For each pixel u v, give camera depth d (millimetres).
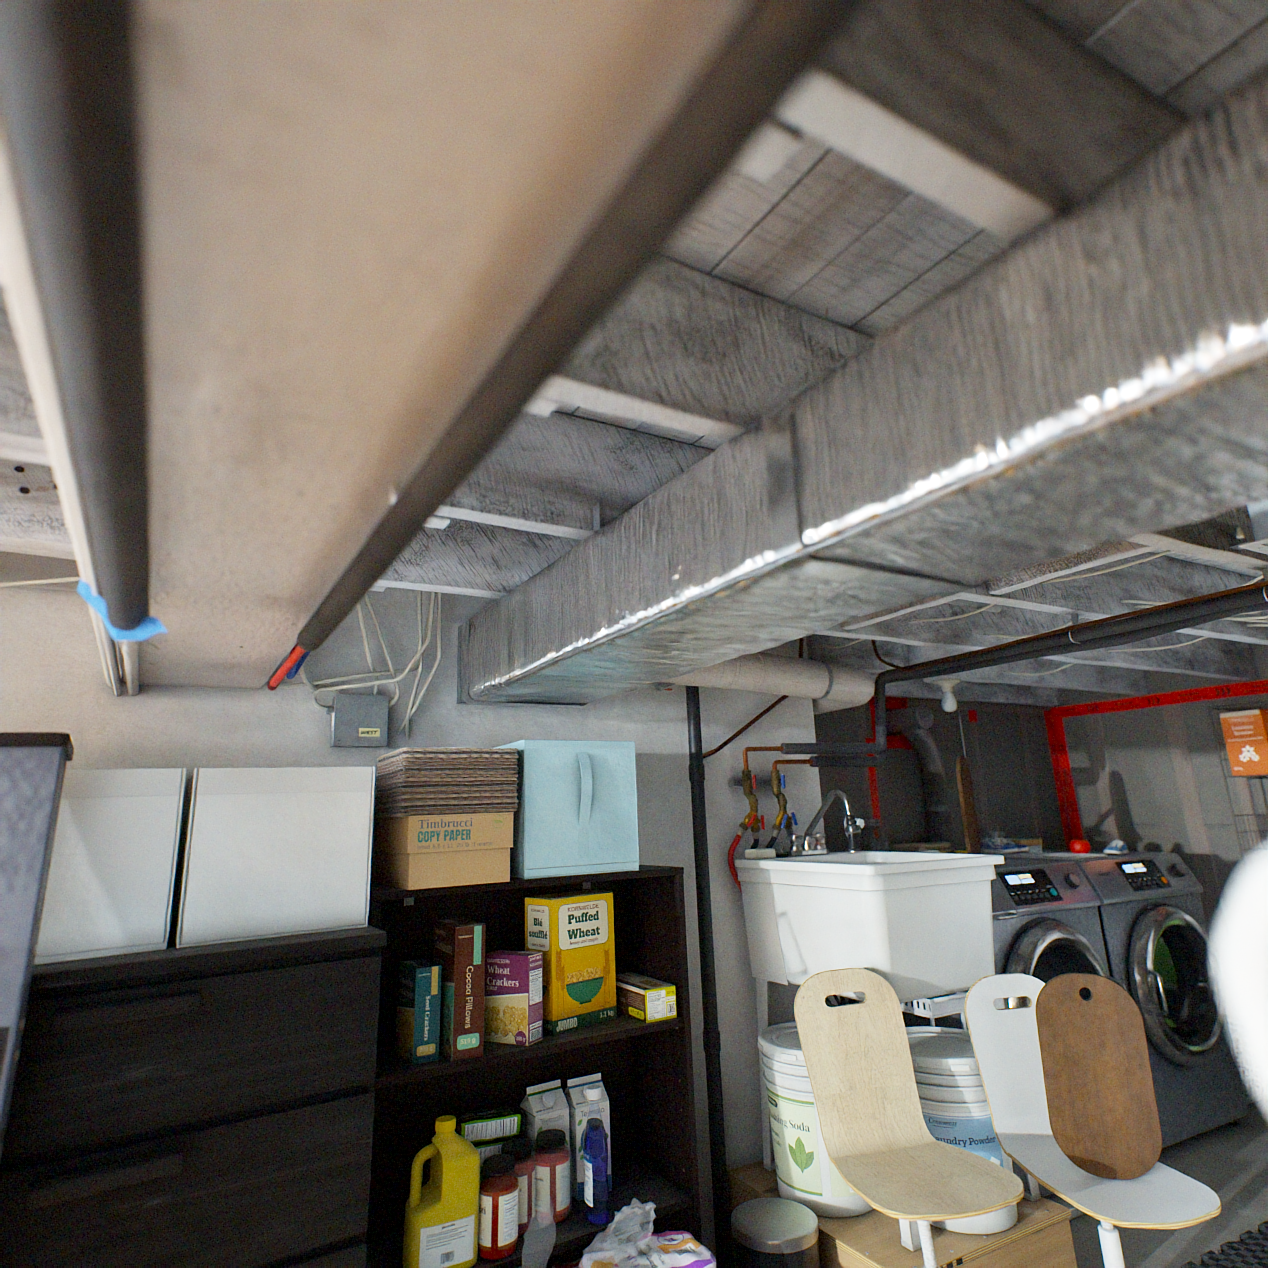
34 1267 1216
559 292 457
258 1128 1382
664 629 1322
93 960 1375
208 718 1889
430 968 1797
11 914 1195
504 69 377
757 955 2419
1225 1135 3048
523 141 415
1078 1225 2422
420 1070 1699
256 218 459
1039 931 2715
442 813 1814
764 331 1177
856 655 3068
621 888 2317
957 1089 1990
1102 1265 2220
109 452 582
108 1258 1257
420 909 2024
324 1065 1449
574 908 2037
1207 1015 3101
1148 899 3146
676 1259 1708
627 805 2076
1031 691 4327
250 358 592
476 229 472
